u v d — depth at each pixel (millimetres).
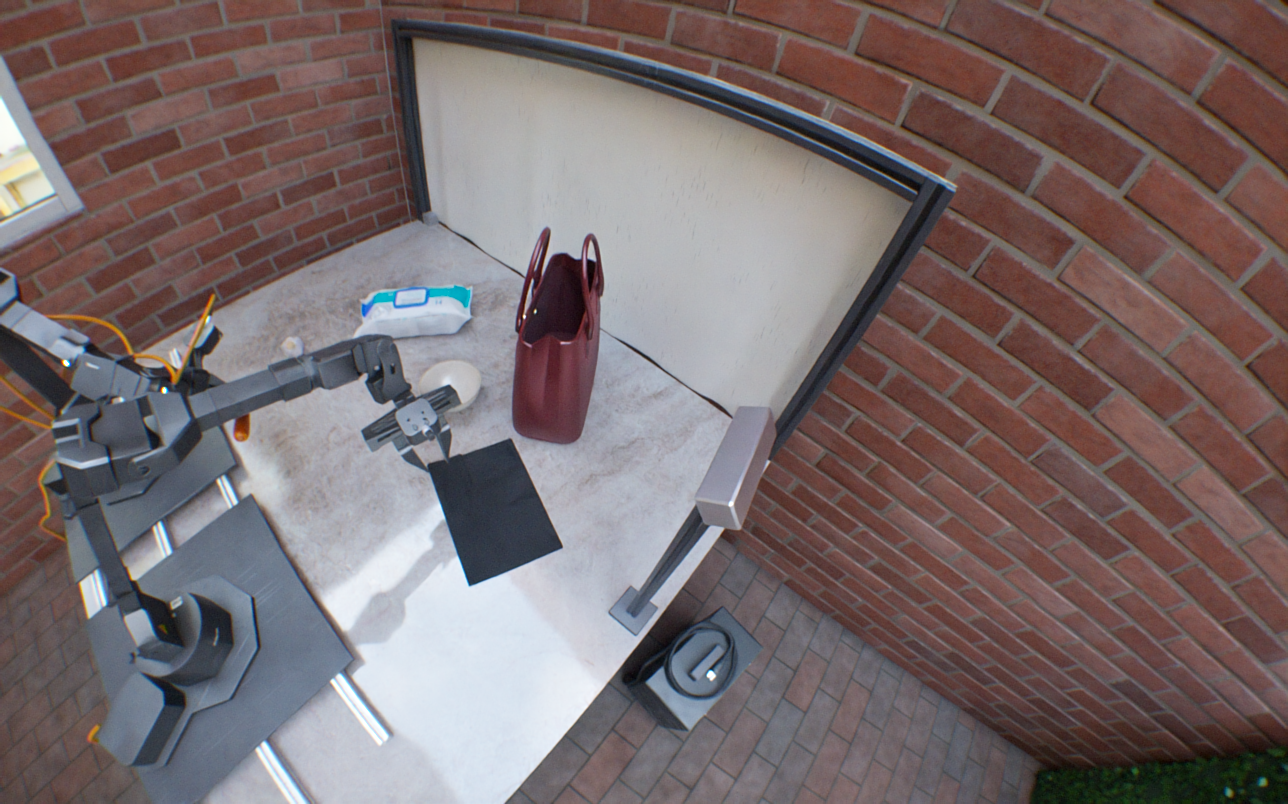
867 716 1159
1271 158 219
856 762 1060
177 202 849
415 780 432
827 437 958
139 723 310
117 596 286
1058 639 786
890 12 430
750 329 795
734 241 698
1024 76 378
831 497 1058
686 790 973
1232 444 382
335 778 405
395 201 1508
